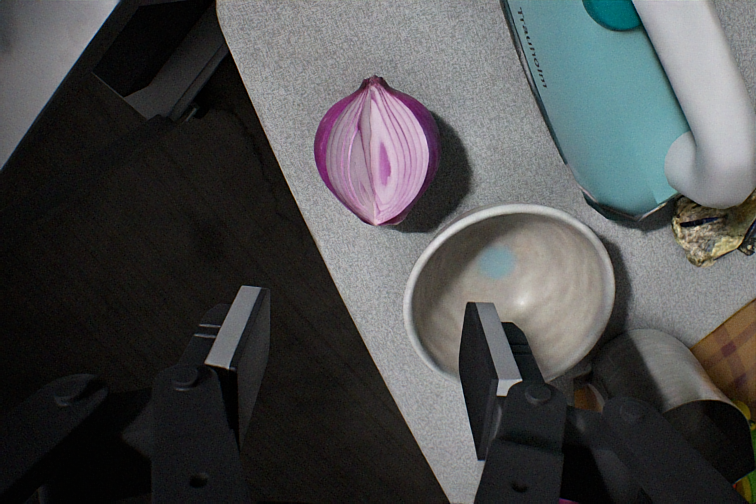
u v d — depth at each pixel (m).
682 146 0.295
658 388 0.344
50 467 0.076
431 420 0.419
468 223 0.302
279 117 0.342
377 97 0.308
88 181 0.671
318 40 0.334
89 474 0.085
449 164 0.367
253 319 0.122
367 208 0.318
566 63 0.298
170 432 0.083
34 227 0.567
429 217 0.374
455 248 0.359
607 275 0.325
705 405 0.394
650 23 0.225
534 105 0.366
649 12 0.222
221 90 1.171
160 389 0.093
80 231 1.196
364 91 0.307
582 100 0.302
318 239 0.368
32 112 0.365
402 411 0.416
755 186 0.260
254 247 1.272
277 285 1.305
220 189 1.225
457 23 0.344
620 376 0.374
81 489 0.085
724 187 0.252
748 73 0.384
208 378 0.098
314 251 1.298
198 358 0.111
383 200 0.318
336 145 0.297
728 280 0.428
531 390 0.108
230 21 0.323
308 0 0.327
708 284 0.426
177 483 0.069
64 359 1.269
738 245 0.403
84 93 1.122
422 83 0.351
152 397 0.090
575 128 0.319
